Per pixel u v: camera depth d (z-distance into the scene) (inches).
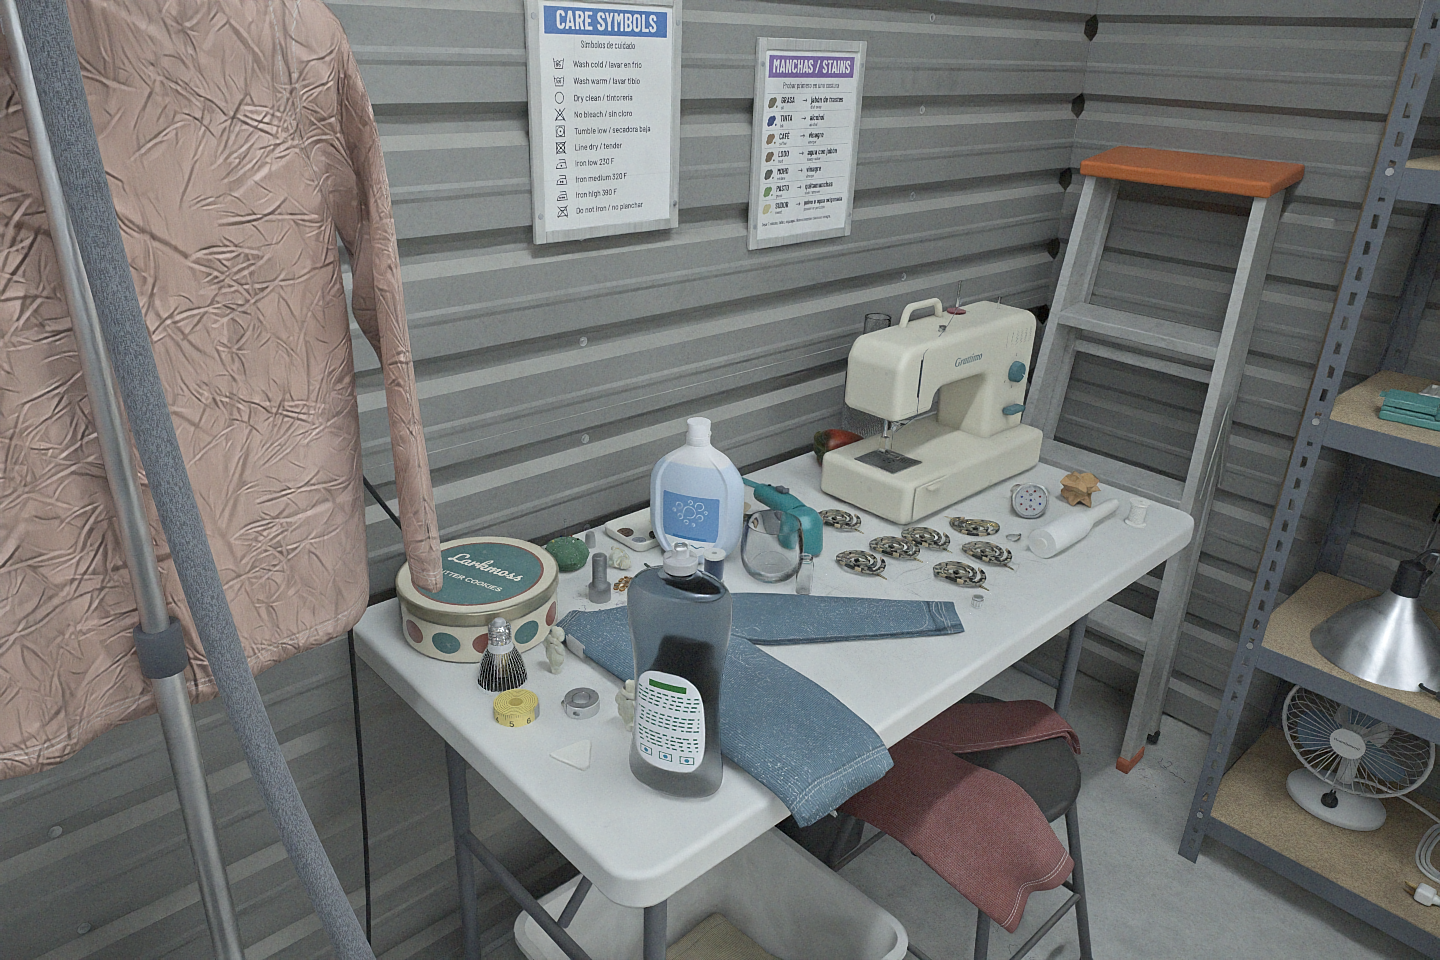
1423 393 65.70
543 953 59.70
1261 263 73.84
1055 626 53.70
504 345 53.42
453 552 51.02
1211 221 79.35
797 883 63.84
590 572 55.38
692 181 58.36
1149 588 91.20
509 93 48.73
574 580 54.51
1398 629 65.00
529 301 53.21
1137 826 79.95
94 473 30.74
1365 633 65.82
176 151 29.23
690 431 53.91
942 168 74.33
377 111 45.09
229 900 37.53
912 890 73.09
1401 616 65.27
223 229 30.80
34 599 30.05
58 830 45.71
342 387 36.07
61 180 24.75
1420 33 53.79
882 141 68.72
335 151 33.06
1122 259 86.09
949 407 69.12
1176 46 77.99
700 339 62.87
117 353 26.32
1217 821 74.30
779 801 39.90
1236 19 74.75
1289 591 82.89
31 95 25.80
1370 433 60.44
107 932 48.80
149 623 32.22
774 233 64.03
